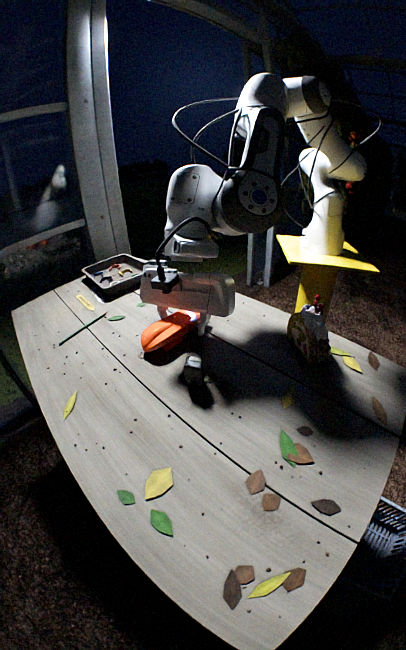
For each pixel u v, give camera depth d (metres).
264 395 0.346
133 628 0.335
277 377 0.372
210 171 0.369
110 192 0.864
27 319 0.584
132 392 0.367
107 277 0.731
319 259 0.710
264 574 0.150
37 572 0.444
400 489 0.677
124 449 0.286
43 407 0.341
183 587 0.145
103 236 0.937
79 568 0.510
